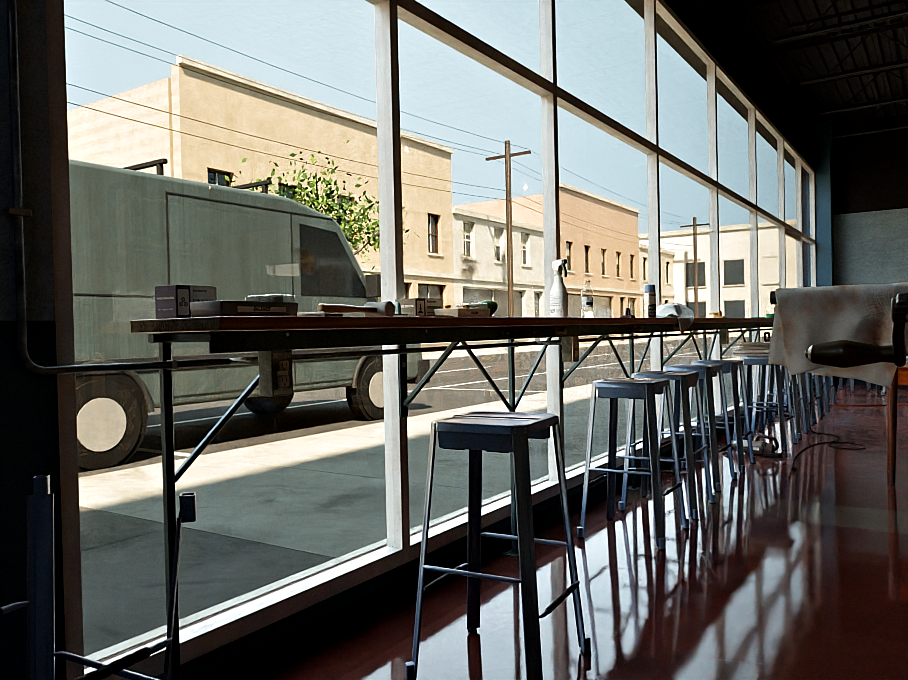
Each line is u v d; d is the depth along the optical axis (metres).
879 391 10.718
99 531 3.944
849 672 2.171
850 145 11.881
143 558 3.445
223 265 6.834
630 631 2.498
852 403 9.240
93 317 5.786
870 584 2.891
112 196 5.929
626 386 3.522
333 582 2.504
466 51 3.319
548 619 2.617
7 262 1.634
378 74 2.828
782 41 7.199
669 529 3.733
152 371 6.211
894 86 10.218
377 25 2.824
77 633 1.767
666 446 5.457
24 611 1.657
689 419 3.971
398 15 2.924
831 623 2.527
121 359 5.963
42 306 1.696
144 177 6.168
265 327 1.780
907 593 2.787
